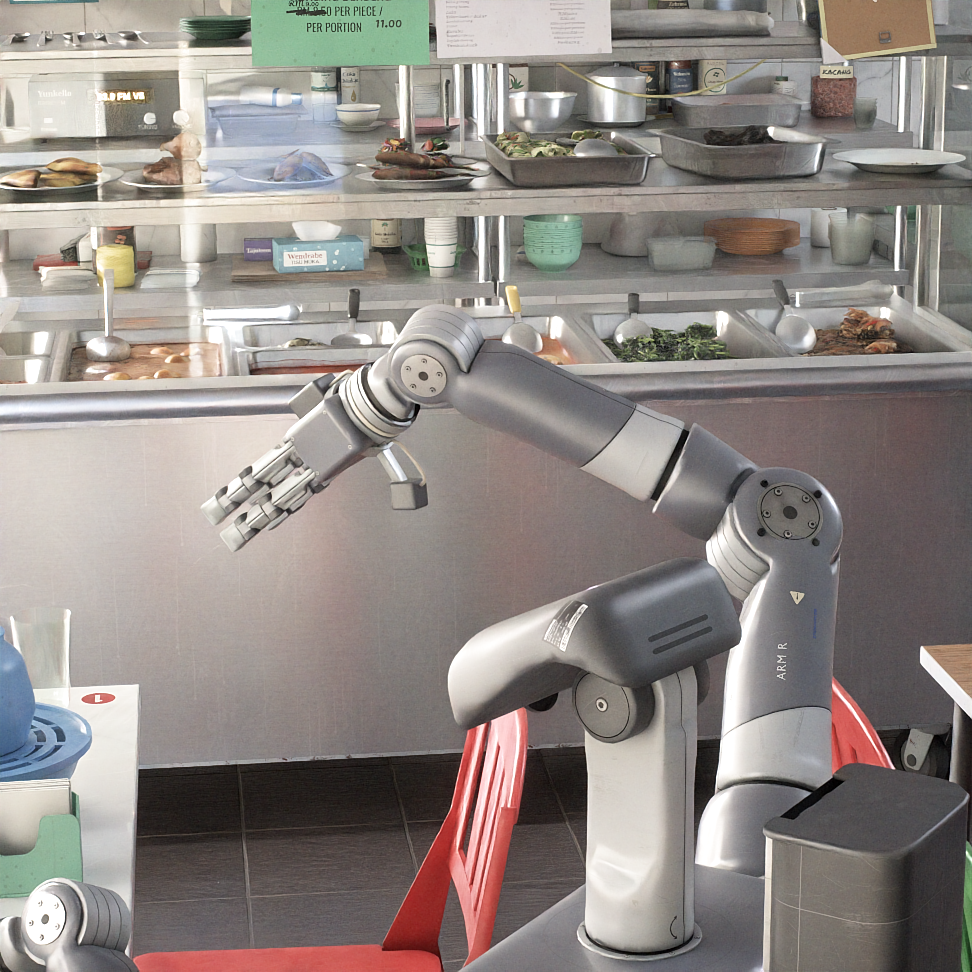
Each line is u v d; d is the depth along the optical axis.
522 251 6.212
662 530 4.398
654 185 4.334
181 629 4.333
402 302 6.509
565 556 4.388
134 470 4.252
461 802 2.966
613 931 1.564
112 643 4.323
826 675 1.891
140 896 4.246
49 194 4.268
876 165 4.438
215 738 4.391
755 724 1.855
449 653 4.405
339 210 4.260
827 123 6.165
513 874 4.325
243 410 4.202
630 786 1.551
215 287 5.898
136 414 4.181
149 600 4.312
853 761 2.799
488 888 2.587
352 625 4.369
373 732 4.425
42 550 4.266
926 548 4.470
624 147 4.563
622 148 4.490
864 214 6.574
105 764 2.776
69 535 4.266
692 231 6.559
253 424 4.258
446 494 4.331
